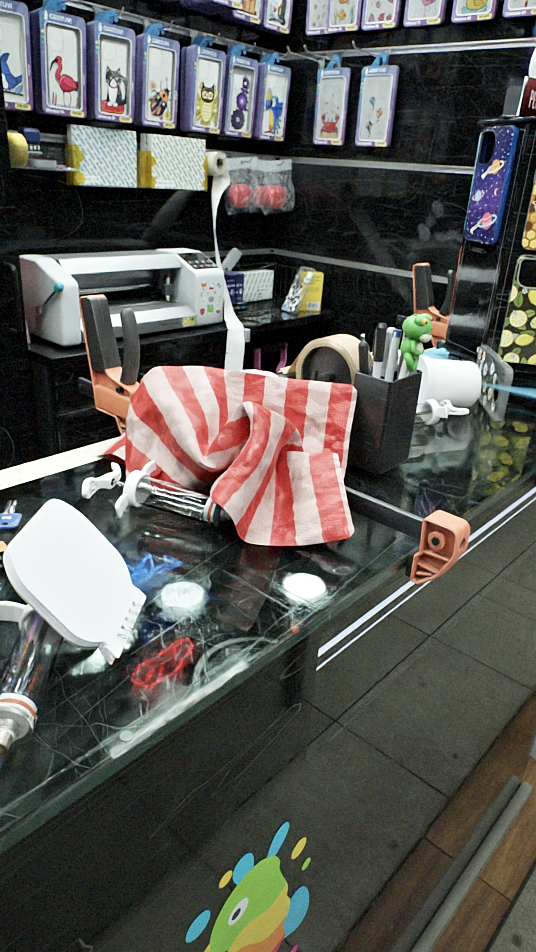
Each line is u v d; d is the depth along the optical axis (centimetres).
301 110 205.6
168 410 61.4
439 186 183.2
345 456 68.3
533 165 91.0
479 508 65.9
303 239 218.8
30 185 158.7
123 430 79.4
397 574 58.7
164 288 177.2
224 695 43.5
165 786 41.8
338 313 217.7
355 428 70.6
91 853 38.2
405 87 181.8
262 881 58.4
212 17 181.0
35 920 36.4
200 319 179.8
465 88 171.4
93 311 76.4
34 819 31.9
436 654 74.8
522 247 95.5
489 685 99.3
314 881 68.9
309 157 208.4
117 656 41.0
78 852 37.3
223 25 184.4
